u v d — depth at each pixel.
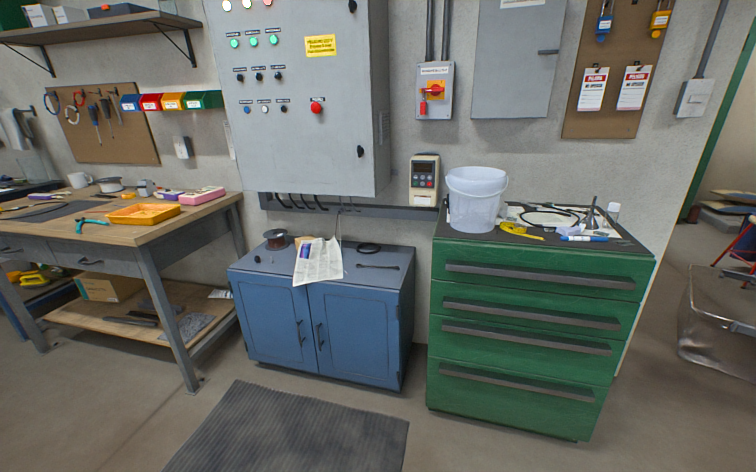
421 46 1.188
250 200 1.694
